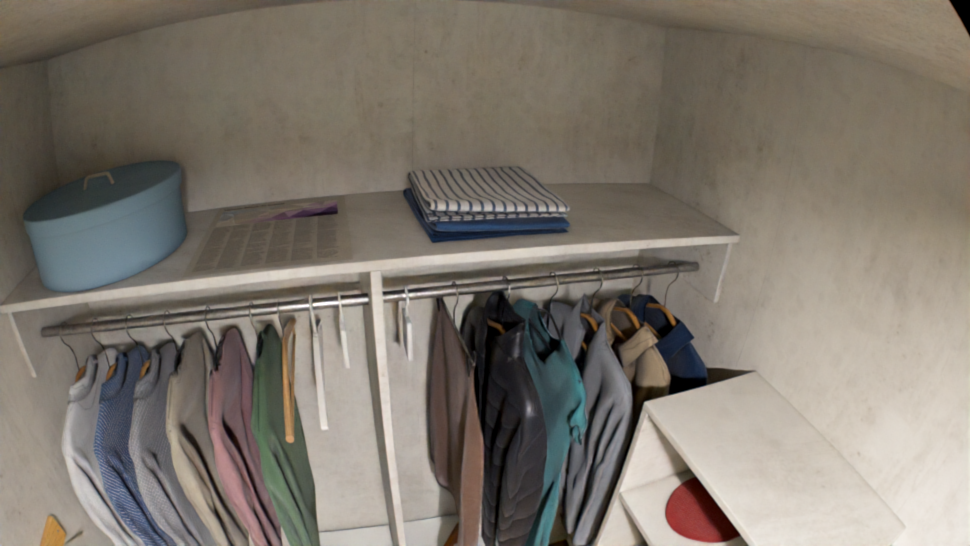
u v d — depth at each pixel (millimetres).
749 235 1060
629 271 1181
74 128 894
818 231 846
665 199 1297
